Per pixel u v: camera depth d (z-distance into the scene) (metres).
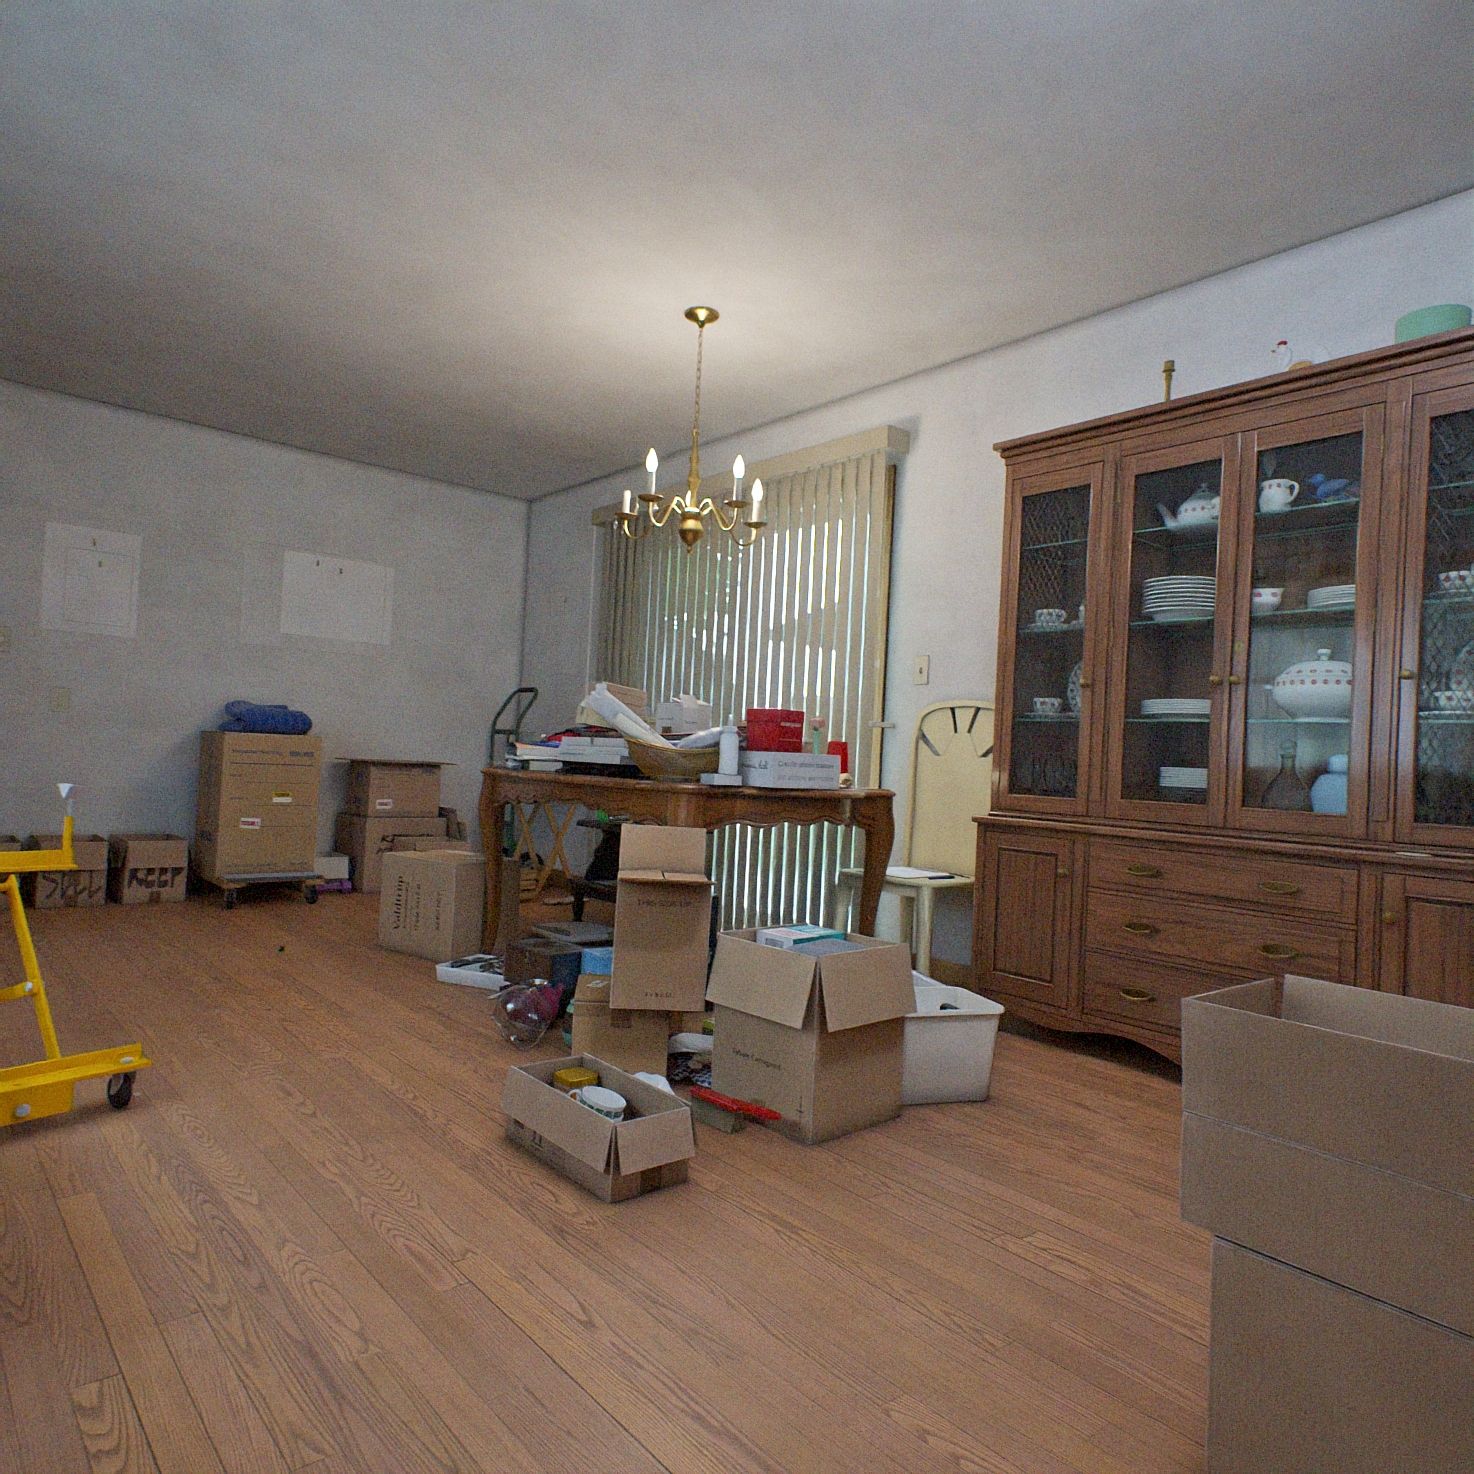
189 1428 1.227
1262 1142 1.160
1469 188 2.741
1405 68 2.301
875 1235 1.799
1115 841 2.930
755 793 2.989
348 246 3.344
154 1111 2.223
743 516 4.818
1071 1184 2.069
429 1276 1.590
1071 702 3.141
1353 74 2.326
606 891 4.551
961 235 3.077
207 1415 1.250
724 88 2.463
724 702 4.848
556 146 2.731
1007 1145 2.264
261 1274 1.575
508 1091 2.153
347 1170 1.963
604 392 4.559
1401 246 2.859
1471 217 2.739
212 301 3.830
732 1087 2.379
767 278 3.408
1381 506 2.520
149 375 4.667
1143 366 3.419
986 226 3.021
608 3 2.208
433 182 2.938
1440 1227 1.031
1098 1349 1.485
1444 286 2.776
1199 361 3.274
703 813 2.932
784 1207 1.892
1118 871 2.913
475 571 6.392
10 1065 2.483
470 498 6.362
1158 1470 1.237
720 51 2.337
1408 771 2.446
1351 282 2.950
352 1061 2.623
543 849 6.273
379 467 5.990
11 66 2.544
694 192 2.916
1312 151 2.607
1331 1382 1.100
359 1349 1.394
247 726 5.044
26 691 4.914
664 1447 1.228
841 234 3.104
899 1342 1.473
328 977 3.527
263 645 5.593
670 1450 1.223
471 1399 1.300
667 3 2.199
